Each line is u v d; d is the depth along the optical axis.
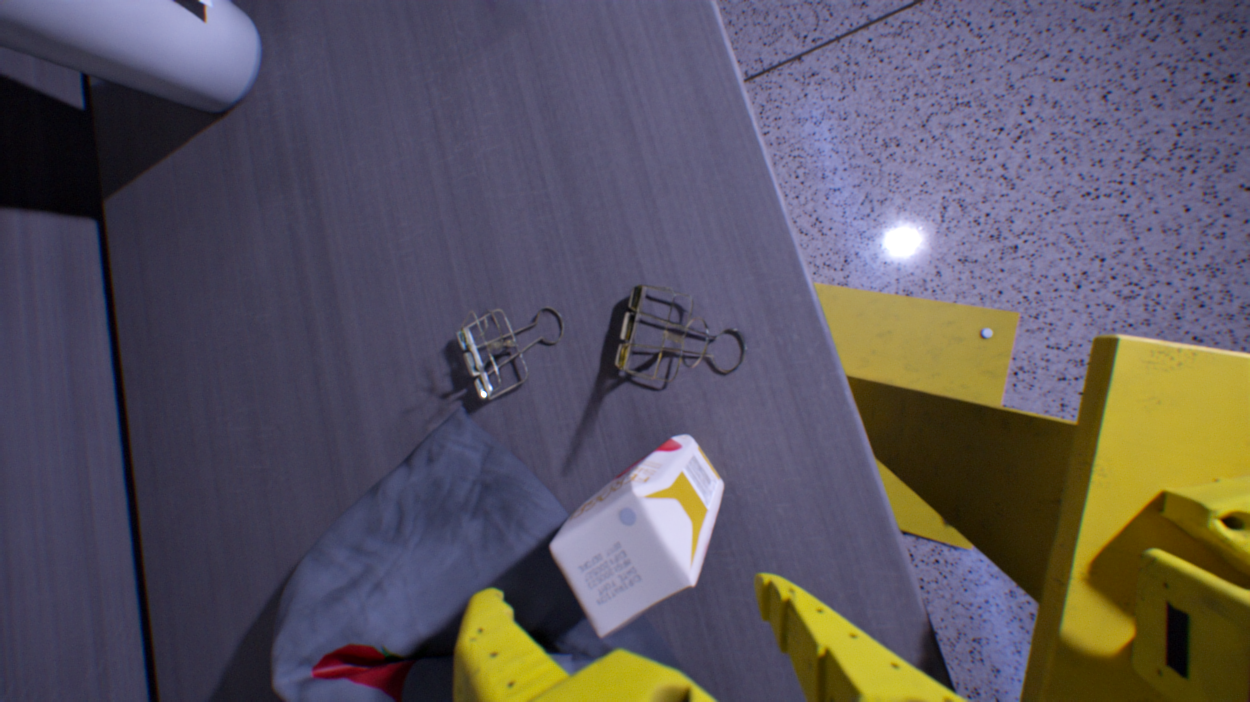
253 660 0.321
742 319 0.232
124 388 0.383
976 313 0.827
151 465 0.366
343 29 0.330
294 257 0.331
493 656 0.084
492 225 0.281
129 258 0.391
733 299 0.234
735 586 0.226
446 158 0.295
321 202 0.326
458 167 0.292
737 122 0.239
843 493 0.214
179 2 0.298
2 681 0.309
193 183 0.371
